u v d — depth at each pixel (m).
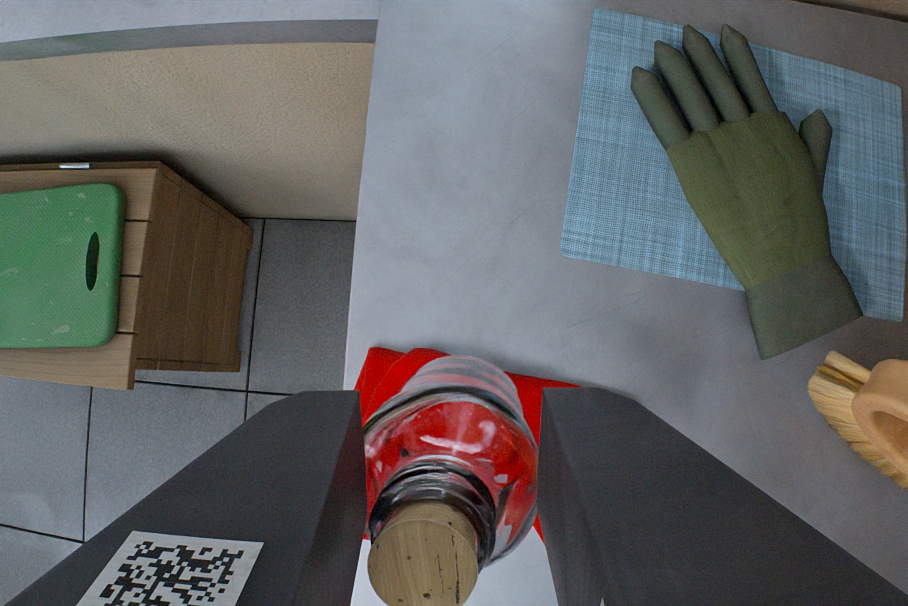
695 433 0.321
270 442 0.079
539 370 0.328
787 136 0.324
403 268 0.338
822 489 0.314
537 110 0.352
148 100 0.663
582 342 0.330
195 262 0.947
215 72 0.598
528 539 0.313
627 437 0.079
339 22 0.451
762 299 0.313
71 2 0.456
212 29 0.459
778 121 0.327
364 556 0.313
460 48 0.360
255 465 0.073
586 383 0.326
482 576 0.311
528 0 0.365
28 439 1.159
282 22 0.451
